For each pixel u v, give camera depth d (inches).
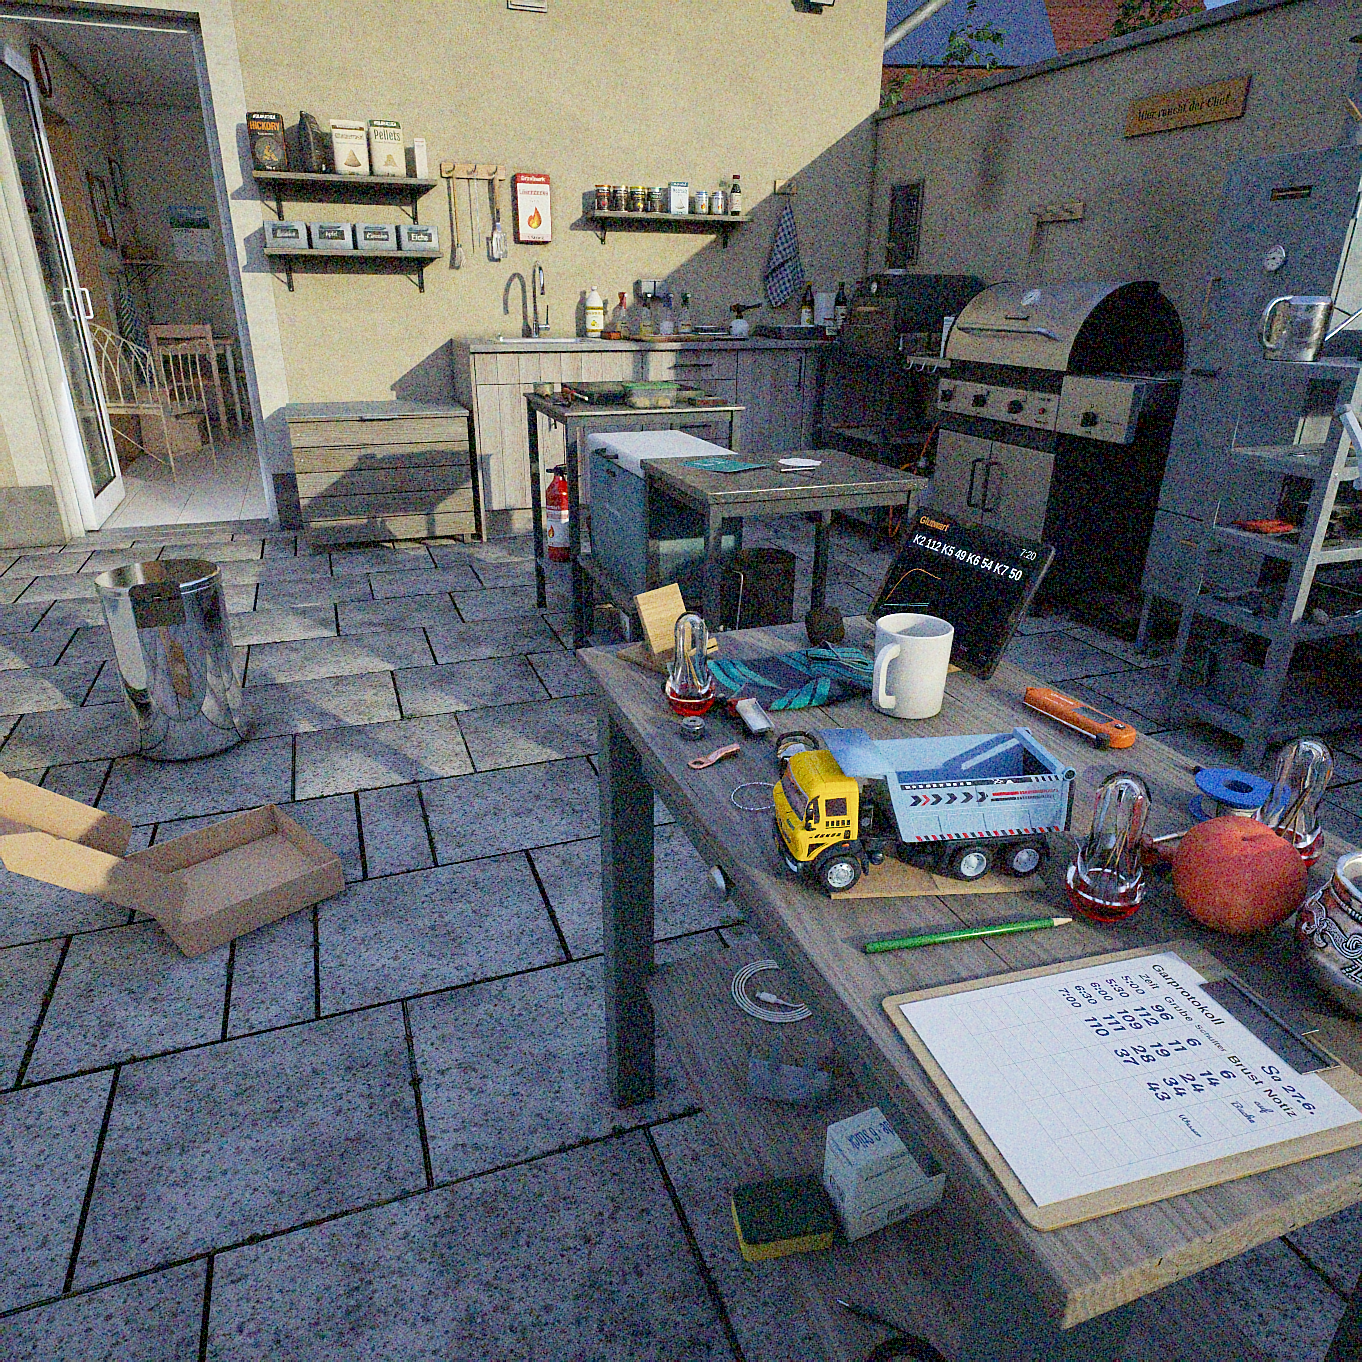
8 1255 47.45
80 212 242.94
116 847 74.27
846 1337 34.83
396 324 183.07
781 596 93.78
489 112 175.48
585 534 187.87
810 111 195.57
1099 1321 19.50
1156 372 128.26
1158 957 25.55
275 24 159.78
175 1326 44.26
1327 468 85.74
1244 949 26.16
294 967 67.70
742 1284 46.44
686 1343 43.77
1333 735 105.04
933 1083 21.54
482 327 188.71
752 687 42.82
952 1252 37.95
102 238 257.55
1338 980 22.95
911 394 202.37
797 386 191.35
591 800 90.18
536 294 189.98
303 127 160.87
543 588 143.43
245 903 70.40
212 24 156.84
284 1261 47.26
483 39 170.96
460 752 99.29
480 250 183.47
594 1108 56.29
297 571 161.72
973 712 40.77
